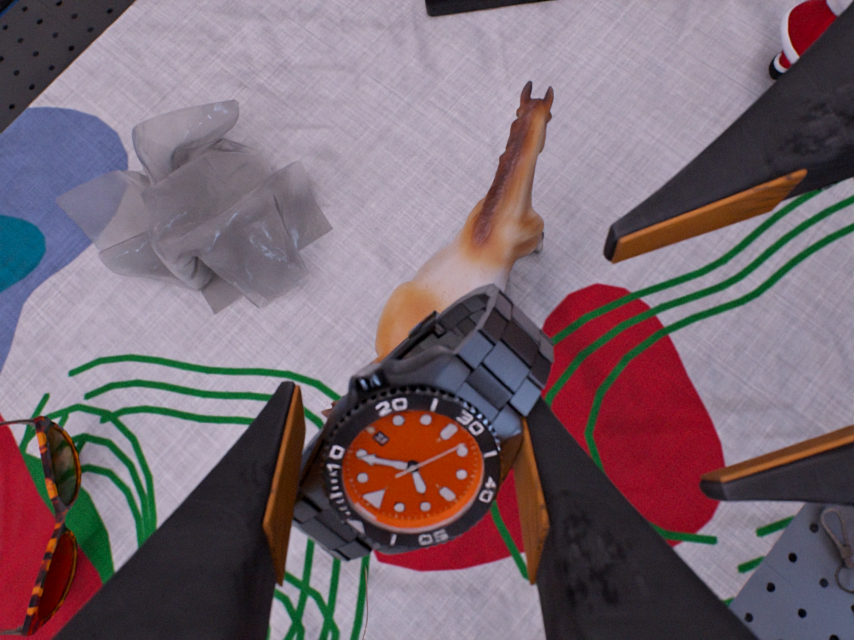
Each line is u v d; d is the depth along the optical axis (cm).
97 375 49.5
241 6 56.6
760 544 42.2
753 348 45.4
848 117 13.1
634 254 15.2
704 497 43.3
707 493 13.4
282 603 44.2
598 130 50.5
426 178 50.9
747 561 42.1
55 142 55.0
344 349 48.1
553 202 49.4
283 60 54.8
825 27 42.0
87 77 56.3
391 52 54.0
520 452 14.5
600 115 50.8
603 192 49.2
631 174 49.4
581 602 10.6
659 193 13.9
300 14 55.8
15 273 52.3
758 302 46.1
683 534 42.9
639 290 47.1
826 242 46.7
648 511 43.4
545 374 14.3
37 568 46.3
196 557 11.1
